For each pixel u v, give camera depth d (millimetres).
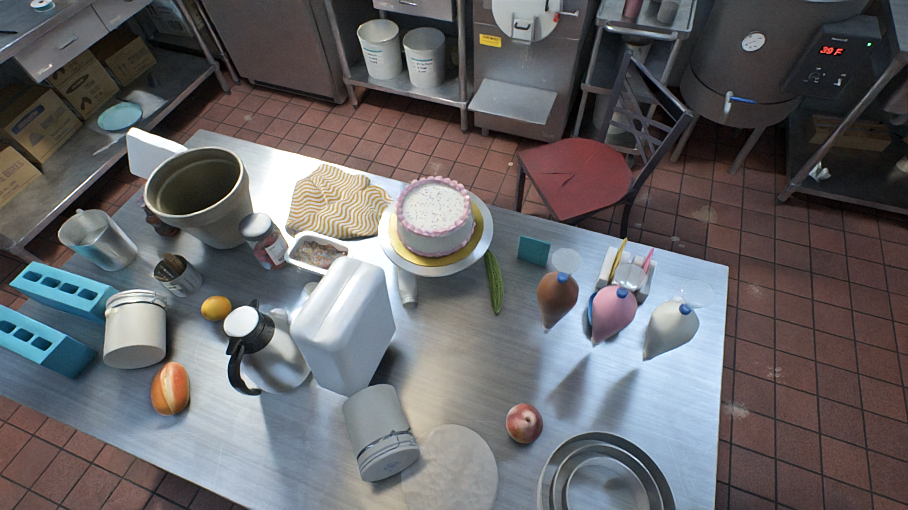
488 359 1110
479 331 1151
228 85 3238
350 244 1236
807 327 2080
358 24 2960
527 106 2317
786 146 2521
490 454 980
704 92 2250
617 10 2083
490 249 1289
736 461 1784
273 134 2936
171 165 1238
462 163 2735
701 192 2536
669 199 2518
